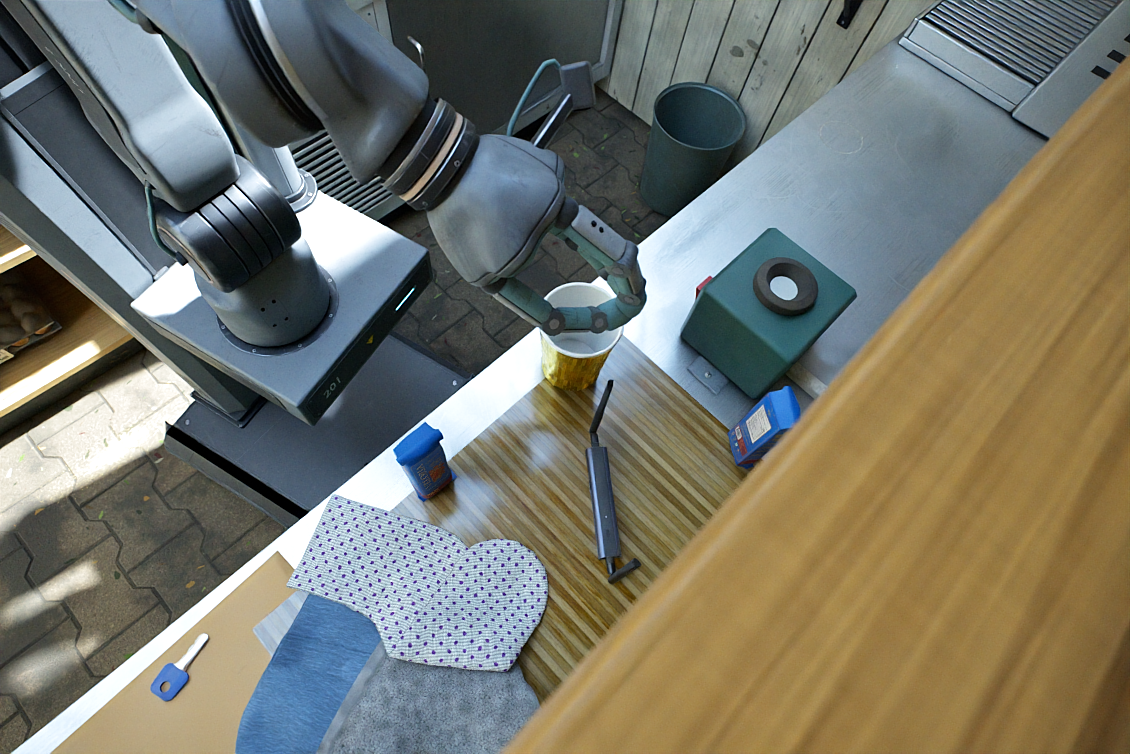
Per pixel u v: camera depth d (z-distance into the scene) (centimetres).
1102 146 16.2
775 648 10.2
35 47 59.9
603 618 52.4
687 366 63.7
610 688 9.7
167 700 47.0
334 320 84.0
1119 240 14.8
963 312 13.5
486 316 165.3
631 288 39.6
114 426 144.0
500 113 169.6
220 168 60.9
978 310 13.6
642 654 10.0
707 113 174.1
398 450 45.7
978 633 10.6
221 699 47.5
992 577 11.0
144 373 150.2
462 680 47.5
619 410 60.8
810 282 56.6
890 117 82.7
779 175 76.4
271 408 122.6
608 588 53.5
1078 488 11.9
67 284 145.4
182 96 54.2
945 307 13.5
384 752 44.6
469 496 55.9
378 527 53.4
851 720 9.8
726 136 173.0
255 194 65.1
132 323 87.6
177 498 138.4
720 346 60.3
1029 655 10.5
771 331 55.3
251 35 27.1
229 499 139.2
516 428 59.0
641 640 10.1
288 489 116.1
